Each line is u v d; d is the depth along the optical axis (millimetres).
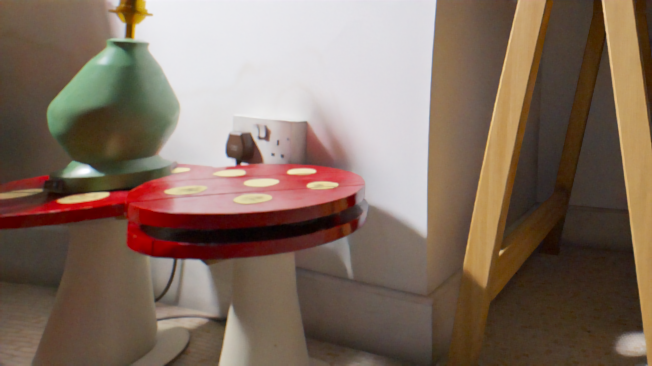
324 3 730
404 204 690
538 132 1322
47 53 838
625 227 1262
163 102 596
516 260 785
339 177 618
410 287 683
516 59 640
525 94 637
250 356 490
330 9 727
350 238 704
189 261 738
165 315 709
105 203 499
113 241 562
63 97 532
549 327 816
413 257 684
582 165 1305
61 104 527
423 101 692
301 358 538
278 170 618
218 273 727
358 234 701
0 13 863
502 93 641
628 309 905
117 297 562
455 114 783
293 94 732
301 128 711
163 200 433
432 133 702
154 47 794
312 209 476
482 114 905
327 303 688
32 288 780
